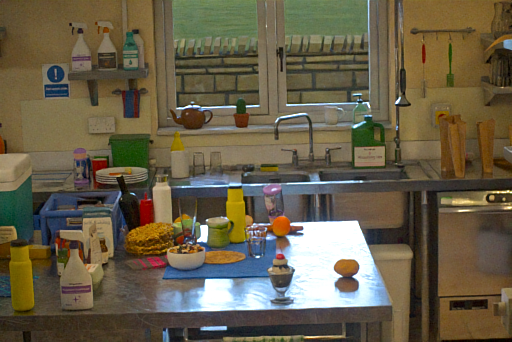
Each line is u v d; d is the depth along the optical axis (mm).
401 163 6911
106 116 7002
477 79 6978
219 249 4995
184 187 6407
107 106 6992
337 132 7023
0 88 6974
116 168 6681
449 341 6673
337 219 6531
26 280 4177
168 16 7064
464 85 6983
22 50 6938
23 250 4165
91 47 6938
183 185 6517
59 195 5395
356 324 4473
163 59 7081
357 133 6860
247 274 4595
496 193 6420
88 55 6811
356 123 7045
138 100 6932
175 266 4663
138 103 6933
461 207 6375
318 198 6439
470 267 6455
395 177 6882
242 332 4521
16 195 5002
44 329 4158
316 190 6411
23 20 6910
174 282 4528
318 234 5236
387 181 6406
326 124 7067
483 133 6536
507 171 6584
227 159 7042
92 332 4181
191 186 6422
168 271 4673
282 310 4150
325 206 6544
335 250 4944
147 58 6950
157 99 7122
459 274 6462
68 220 5163
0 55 6915
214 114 7162
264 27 7078
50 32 6922
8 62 6949
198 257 4656
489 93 6820
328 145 7030
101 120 6973
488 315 6507
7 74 6961
